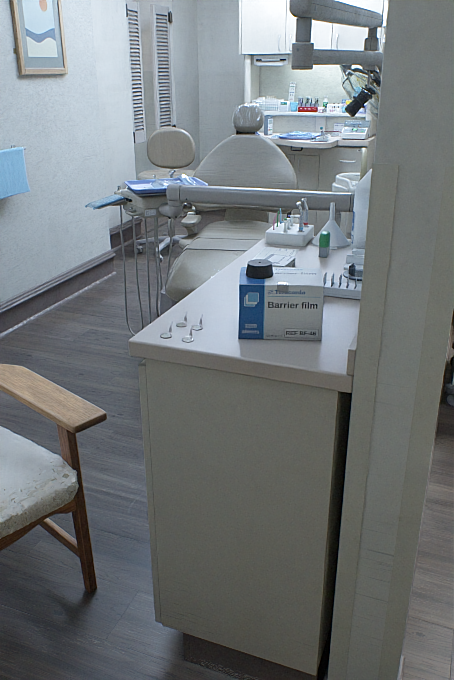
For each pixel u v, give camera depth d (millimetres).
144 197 2768
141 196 2785
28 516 1481
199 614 1477
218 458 1280
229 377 1196
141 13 5551
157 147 4853
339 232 1880
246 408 1208
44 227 3704
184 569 1438
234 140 3643
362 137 4490
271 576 1348
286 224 1991
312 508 1241
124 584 1798
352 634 1320
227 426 1241
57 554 1910
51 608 1720
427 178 930
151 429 1316
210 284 1559
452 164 911
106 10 4539
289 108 4904
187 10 5709
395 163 938
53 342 3383
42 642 1618
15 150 3270
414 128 911
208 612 1463
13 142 3356
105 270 4368
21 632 1647
